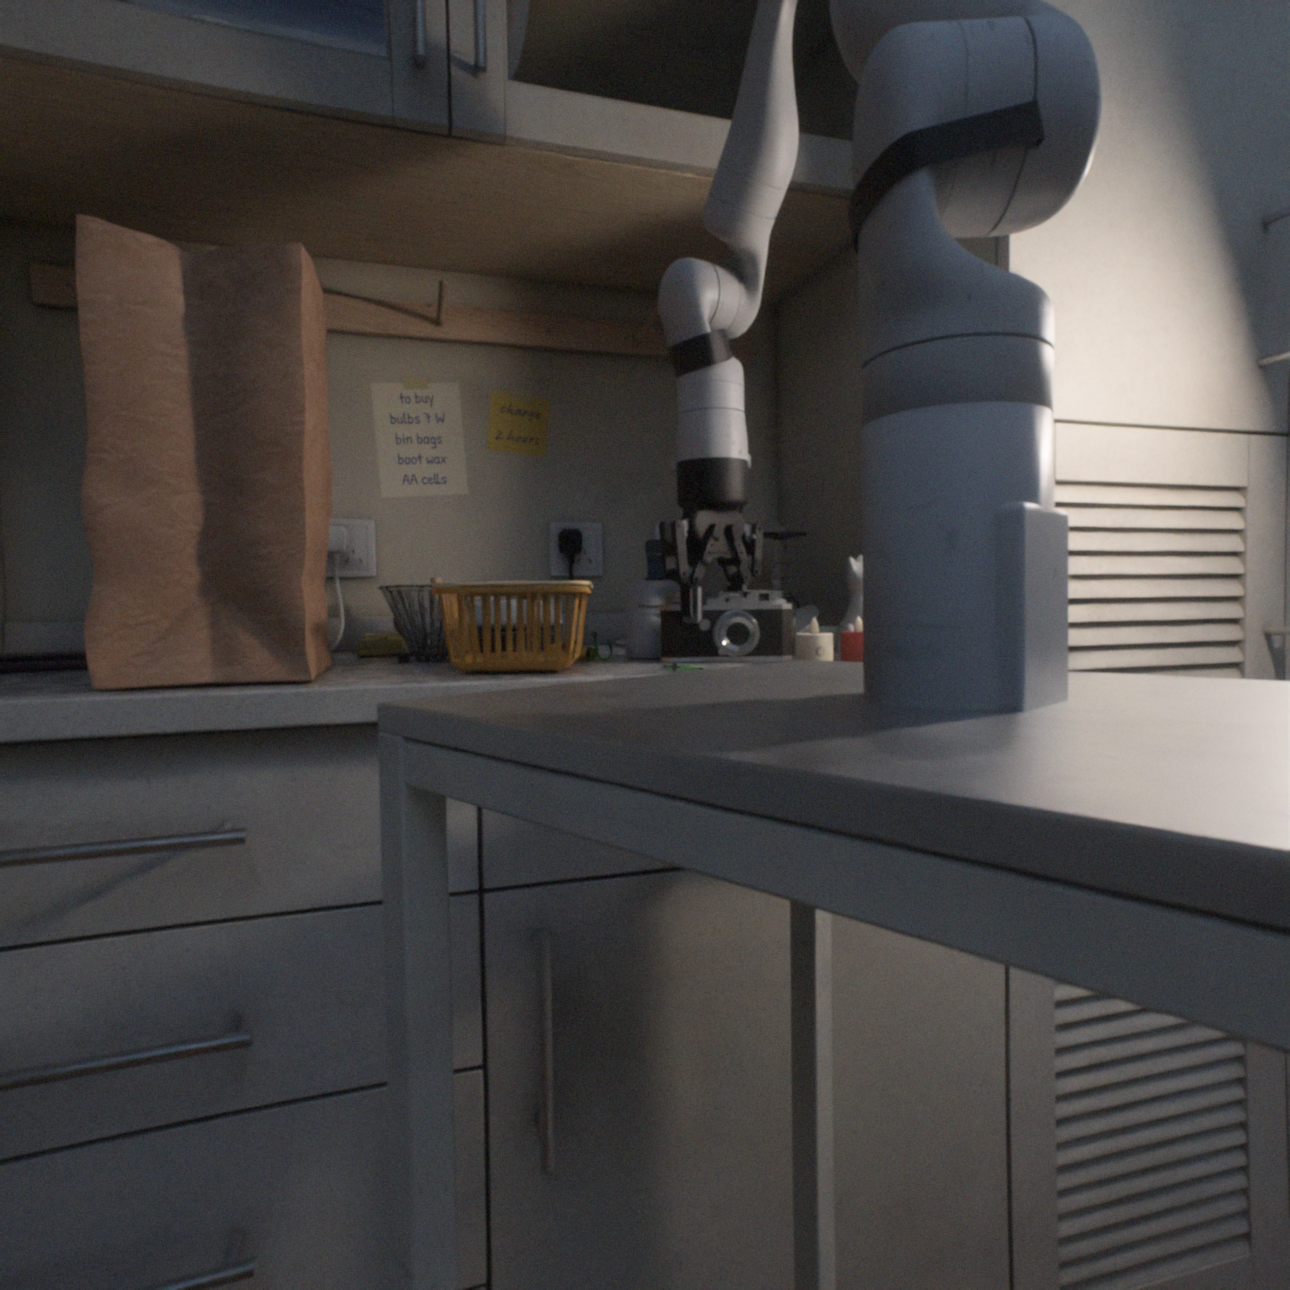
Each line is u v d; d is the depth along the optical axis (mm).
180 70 770
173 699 599
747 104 722
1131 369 892
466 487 1214
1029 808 197
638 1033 741
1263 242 943
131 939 617
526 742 342
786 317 1322
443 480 1204
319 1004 658
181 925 635
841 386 1162
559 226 1062
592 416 1269
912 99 365
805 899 245
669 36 1116
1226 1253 969
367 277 1165
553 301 1246
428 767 405
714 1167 768
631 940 737
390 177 936
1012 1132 871
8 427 1042
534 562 1248
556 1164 721
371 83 819
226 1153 641
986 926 206
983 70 364
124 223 1044
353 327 1145
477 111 851
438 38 837
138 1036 621
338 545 1132
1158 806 197
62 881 603
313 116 822
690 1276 763
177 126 839
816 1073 701
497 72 856
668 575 823
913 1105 833
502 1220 708
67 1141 609
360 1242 673
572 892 719
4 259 1038
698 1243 765
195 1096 633
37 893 599
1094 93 367
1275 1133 985
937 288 370
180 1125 634
